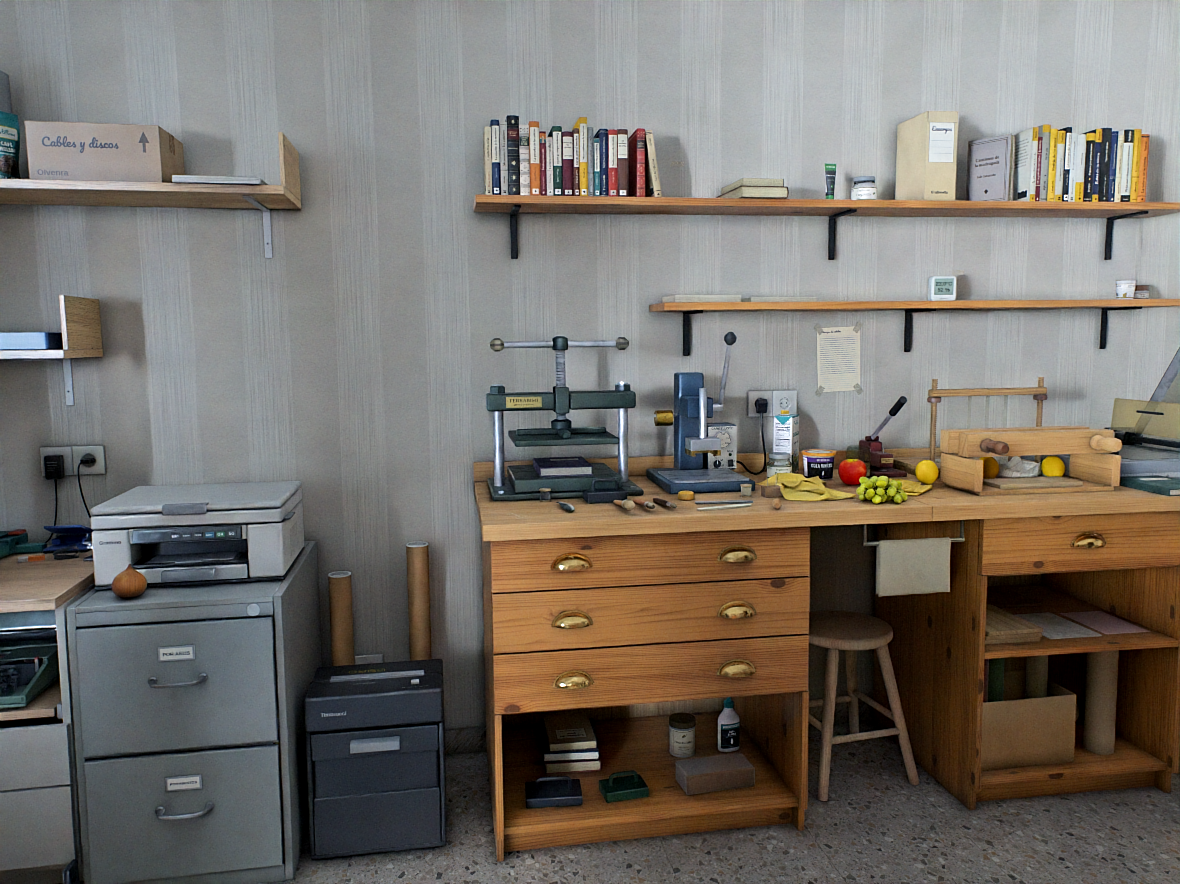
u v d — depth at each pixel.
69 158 2.316
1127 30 3.022
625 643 2.281
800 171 2.893
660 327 2.874
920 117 2.766
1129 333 3.143
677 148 2.822
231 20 2.579
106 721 2.119
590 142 2.583
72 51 2.523
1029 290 3.066
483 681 2.903
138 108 2.564
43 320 2.583
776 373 2.952
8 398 2.590
